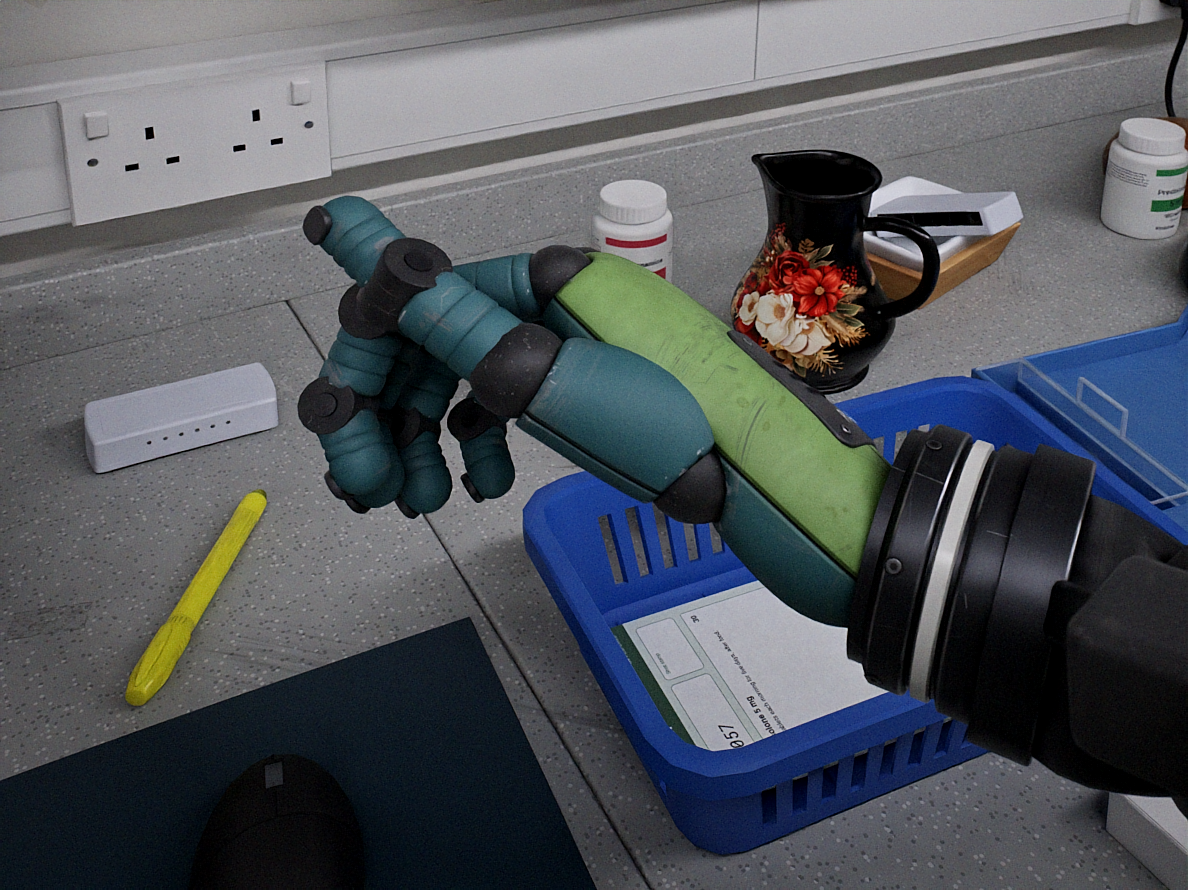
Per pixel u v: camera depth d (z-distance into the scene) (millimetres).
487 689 655
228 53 882
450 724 638
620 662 581
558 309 334
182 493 785
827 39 1106
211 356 910
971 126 1254
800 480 310
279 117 891
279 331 938
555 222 1065
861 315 860
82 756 625
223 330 939
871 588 302
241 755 624
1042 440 735
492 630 691
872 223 852
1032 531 295
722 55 1060
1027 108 1281
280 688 656
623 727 633
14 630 695
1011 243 1079
